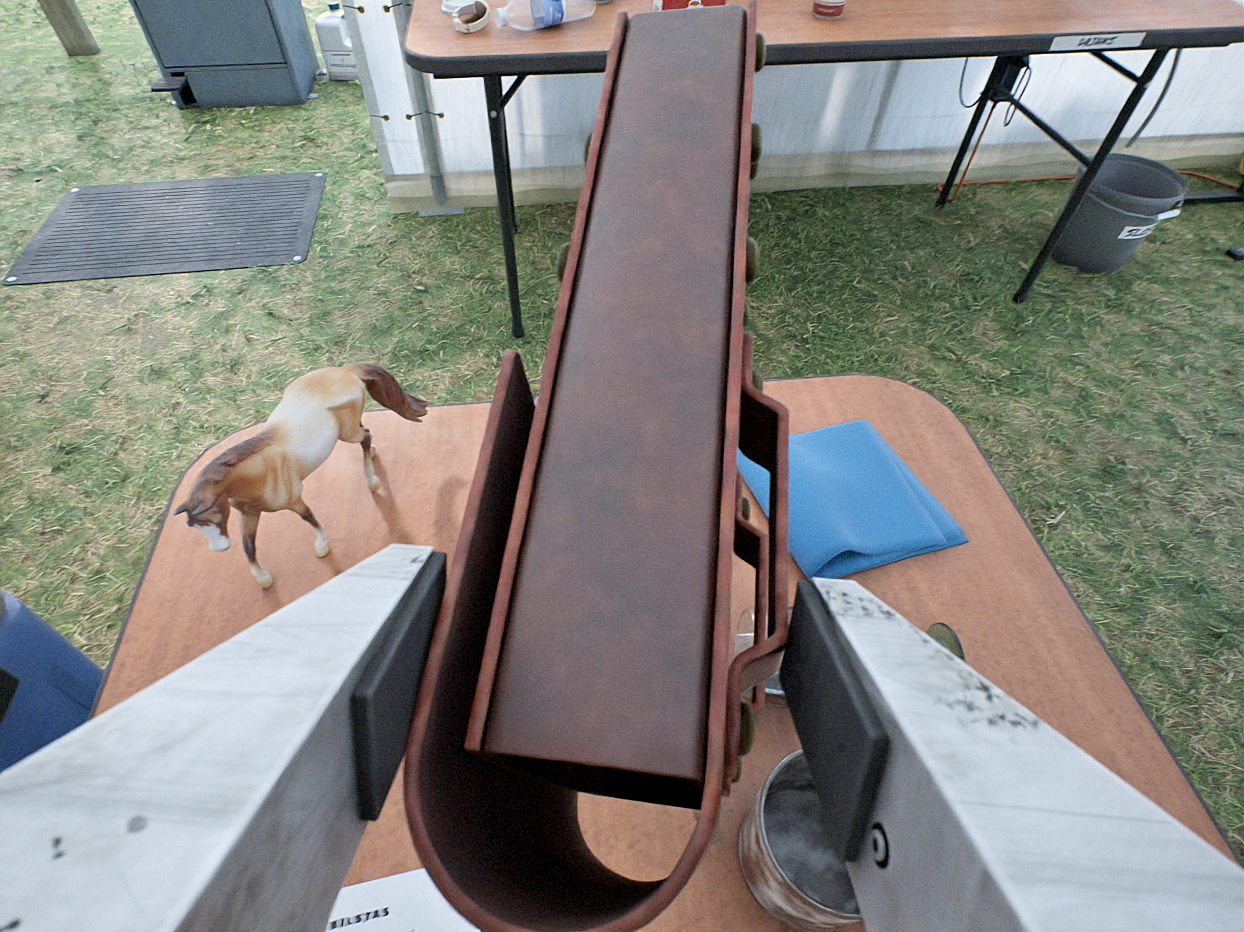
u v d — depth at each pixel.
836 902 0.399
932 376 1.788
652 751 0.081
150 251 2.146
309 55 2.987
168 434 1.647
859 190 2.415
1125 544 1.449
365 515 0.583
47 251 2.147
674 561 0.092
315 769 0.061
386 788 0.077
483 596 0.107
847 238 2.162
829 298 2.006
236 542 0.565
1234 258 2.126
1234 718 1.211
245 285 2.040
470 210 2.321
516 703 0.086
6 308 1.965
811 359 1.830
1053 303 1.993
